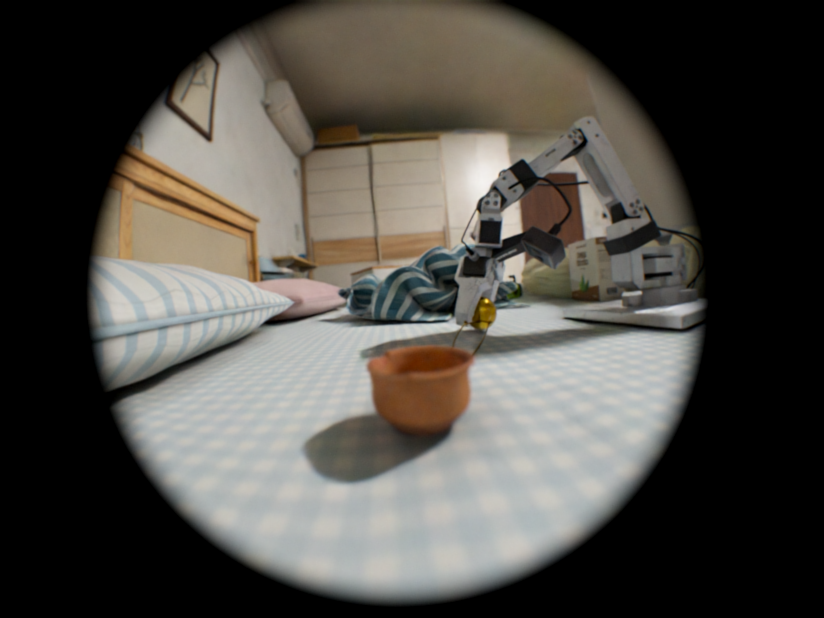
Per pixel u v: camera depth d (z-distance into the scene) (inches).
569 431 4.13
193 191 35.23
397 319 20.21
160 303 6.82
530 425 4.50
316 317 32.80
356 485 3.48
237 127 62.16
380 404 4.49
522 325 13.97
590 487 2.84
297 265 101.39
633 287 12.36
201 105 46.20
